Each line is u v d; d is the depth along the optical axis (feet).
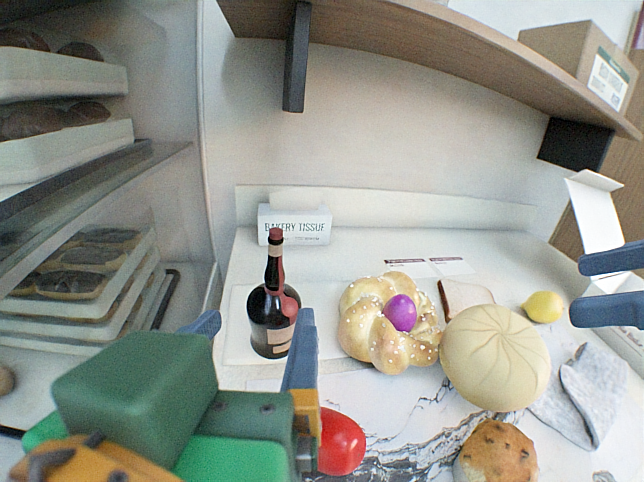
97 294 0.918
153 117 1.296
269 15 0.855
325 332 1.037
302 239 1.632
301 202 1.596
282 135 1.587
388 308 0.941
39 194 0.484
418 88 1.521
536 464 0.369
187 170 1.524
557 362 0.859
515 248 1.938
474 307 0.855
